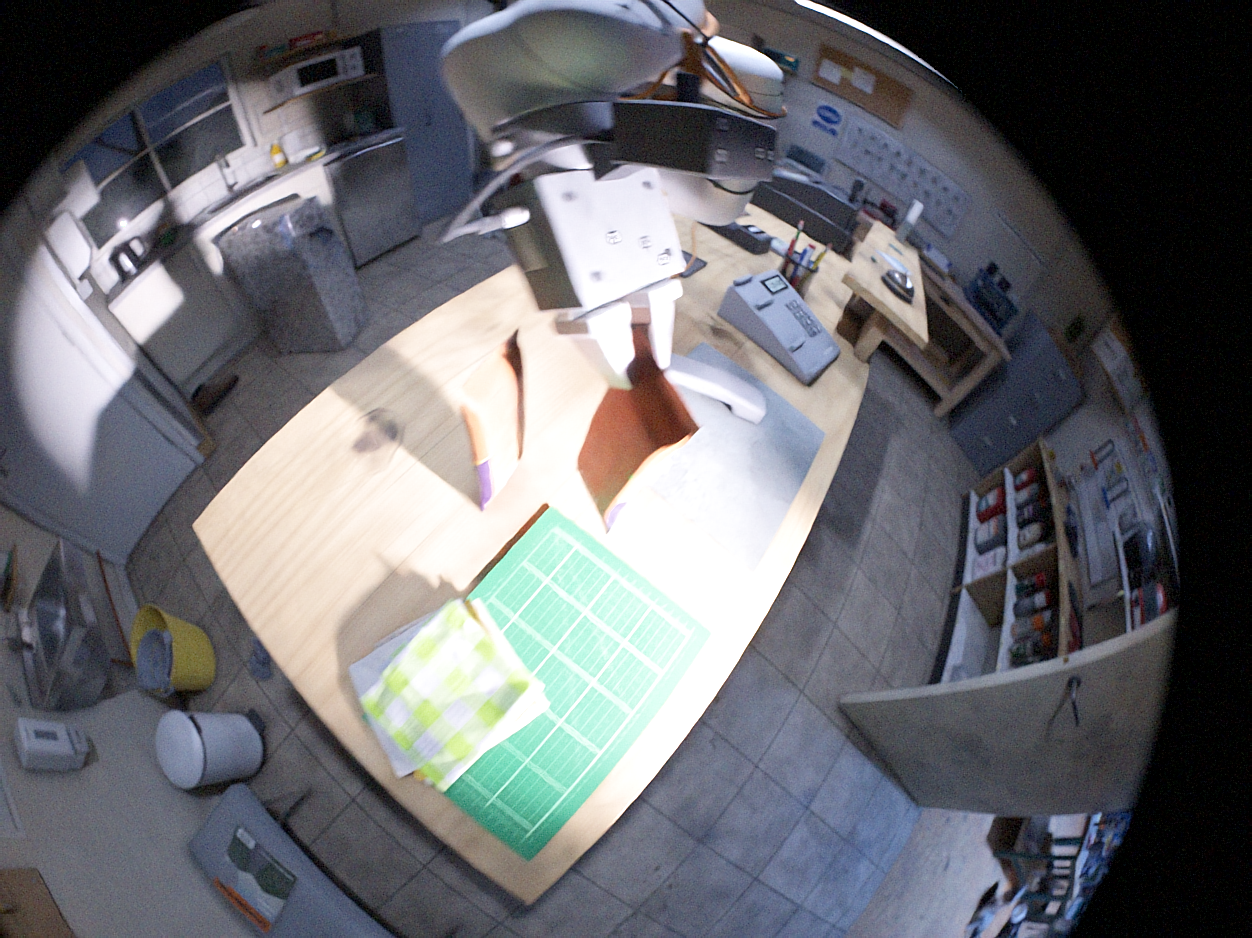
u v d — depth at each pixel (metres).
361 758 0.356
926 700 0.791
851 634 1.316
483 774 0.354
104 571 1.177
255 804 0.771
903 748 0.999
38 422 0.576
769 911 0.991
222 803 0.737
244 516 0.434
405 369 0.500
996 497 1.208
